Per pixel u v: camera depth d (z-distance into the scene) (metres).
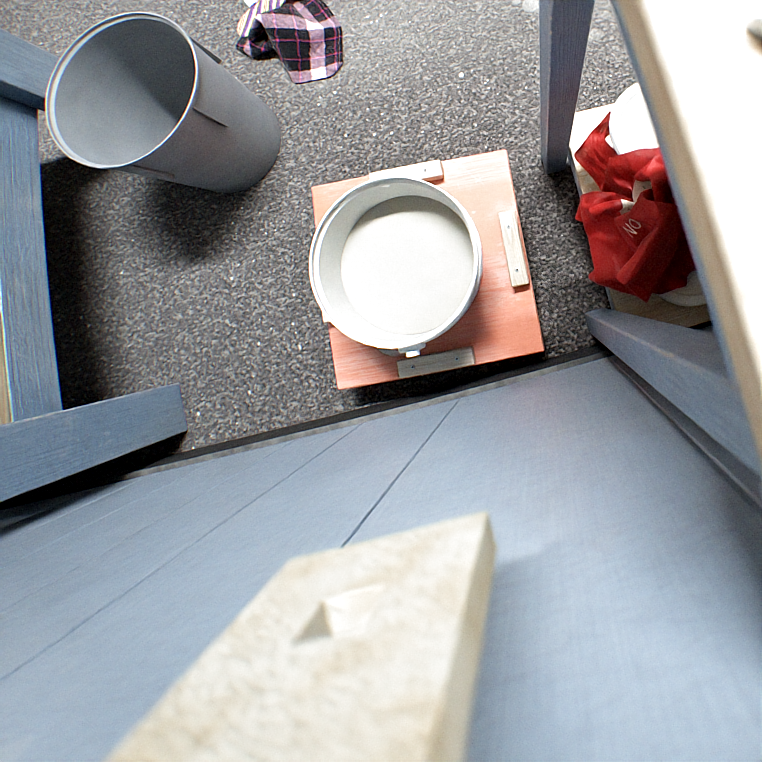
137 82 0.717
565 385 0.607
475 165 0.791
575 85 0.519
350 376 0.725
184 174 0.686
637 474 0.279
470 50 0.917
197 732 0.068
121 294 0.805
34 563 0.357
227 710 0.072
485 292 0.758
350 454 0.516
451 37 0.920
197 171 0.697
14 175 0.606
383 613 0.093
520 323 0.753
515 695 0.134
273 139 0.838
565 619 0.165
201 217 0.837
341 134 0.877
